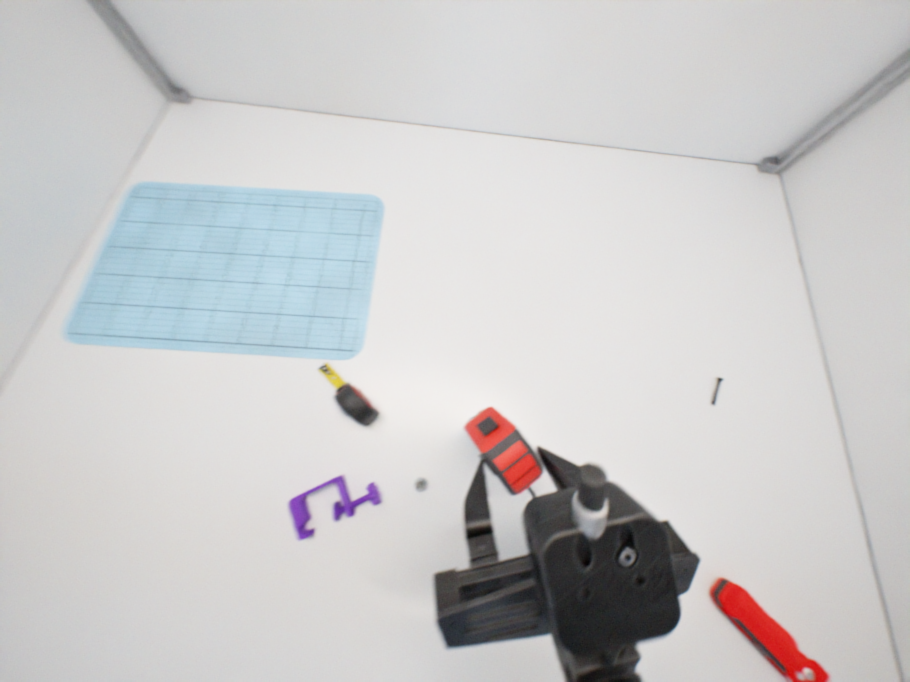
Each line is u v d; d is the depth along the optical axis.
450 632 0.177
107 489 0.405
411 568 0.382
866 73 0.441
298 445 0.425
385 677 0.350
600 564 0.111
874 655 0.361
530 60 0.484
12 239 0.435
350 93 0.573
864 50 0.419
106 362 0.457
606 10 0.418
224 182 0.561
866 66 0.434
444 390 0.450
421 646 0.359
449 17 0.449
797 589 0.380
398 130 0.605
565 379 0.457
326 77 0.552
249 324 0.475
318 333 0.472
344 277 0.502
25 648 0.354
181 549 0.385
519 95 0.534
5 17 0.401
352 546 0.389
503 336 0.477
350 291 0.494
